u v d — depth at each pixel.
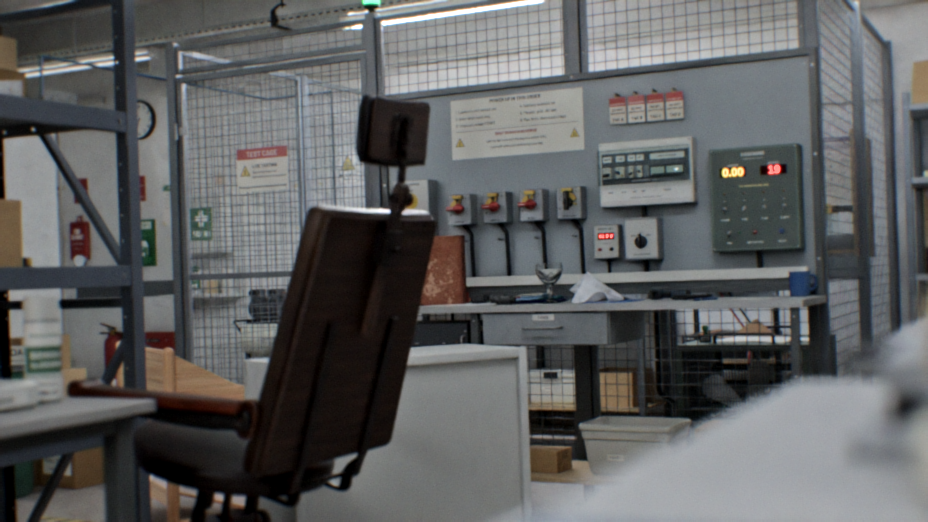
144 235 9.057
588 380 4.974
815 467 0.549
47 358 2.182
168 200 8.954
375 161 2.397
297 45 8.407
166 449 2.527
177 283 5.961
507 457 3.530
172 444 2.549
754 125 4.627
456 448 3.437
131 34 3.487
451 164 5.229
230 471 2.474
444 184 5.247
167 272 8.970
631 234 4.775
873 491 0.487
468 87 5.170
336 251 2.348
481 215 5.167
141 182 9.069
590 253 4.941
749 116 4.635
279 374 2.334
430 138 5.275
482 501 3.480
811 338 4.486
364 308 2.492
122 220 3.473
